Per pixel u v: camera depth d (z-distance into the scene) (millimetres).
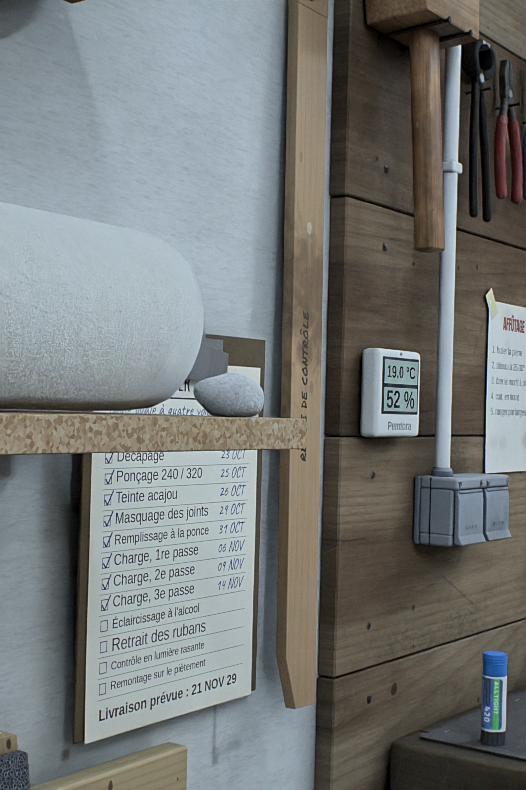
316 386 1110
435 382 1315
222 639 1016
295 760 1141
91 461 884
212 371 986
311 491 1102
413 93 1185
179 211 987
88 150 899
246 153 1060
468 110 1368
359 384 1184
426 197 1173
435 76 1188
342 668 1167
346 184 1158
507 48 1453
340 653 1164
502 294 1453
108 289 652
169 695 961
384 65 1212
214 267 1026
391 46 1223
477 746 1208
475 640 1407
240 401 715
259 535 1058
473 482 1277
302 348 1091
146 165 952
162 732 981
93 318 641
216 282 1029
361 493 1191
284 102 1107
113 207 922
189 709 982
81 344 639
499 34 1434
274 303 1099
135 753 924
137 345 674
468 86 1367
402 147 1245
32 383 629
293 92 1090
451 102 1276
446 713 1349
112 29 918
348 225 1162
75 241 649
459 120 1350
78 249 645
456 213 1348
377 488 1216
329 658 1160
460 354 1364
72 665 895
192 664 984
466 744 1214
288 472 1074
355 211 1172
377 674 1222
